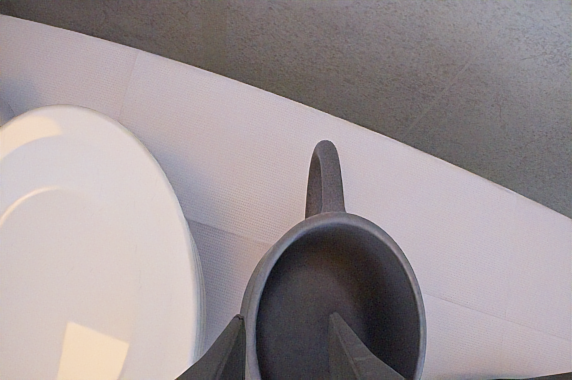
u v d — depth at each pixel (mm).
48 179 191
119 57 271
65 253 191
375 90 523
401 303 225
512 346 309
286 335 268
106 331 192
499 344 307
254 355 188
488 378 302
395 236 298
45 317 186
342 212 204
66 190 193
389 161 303
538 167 579
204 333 250
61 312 188
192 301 193
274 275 265
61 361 185
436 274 302
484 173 649
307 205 267
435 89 482
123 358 192
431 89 484
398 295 227
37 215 189
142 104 272
